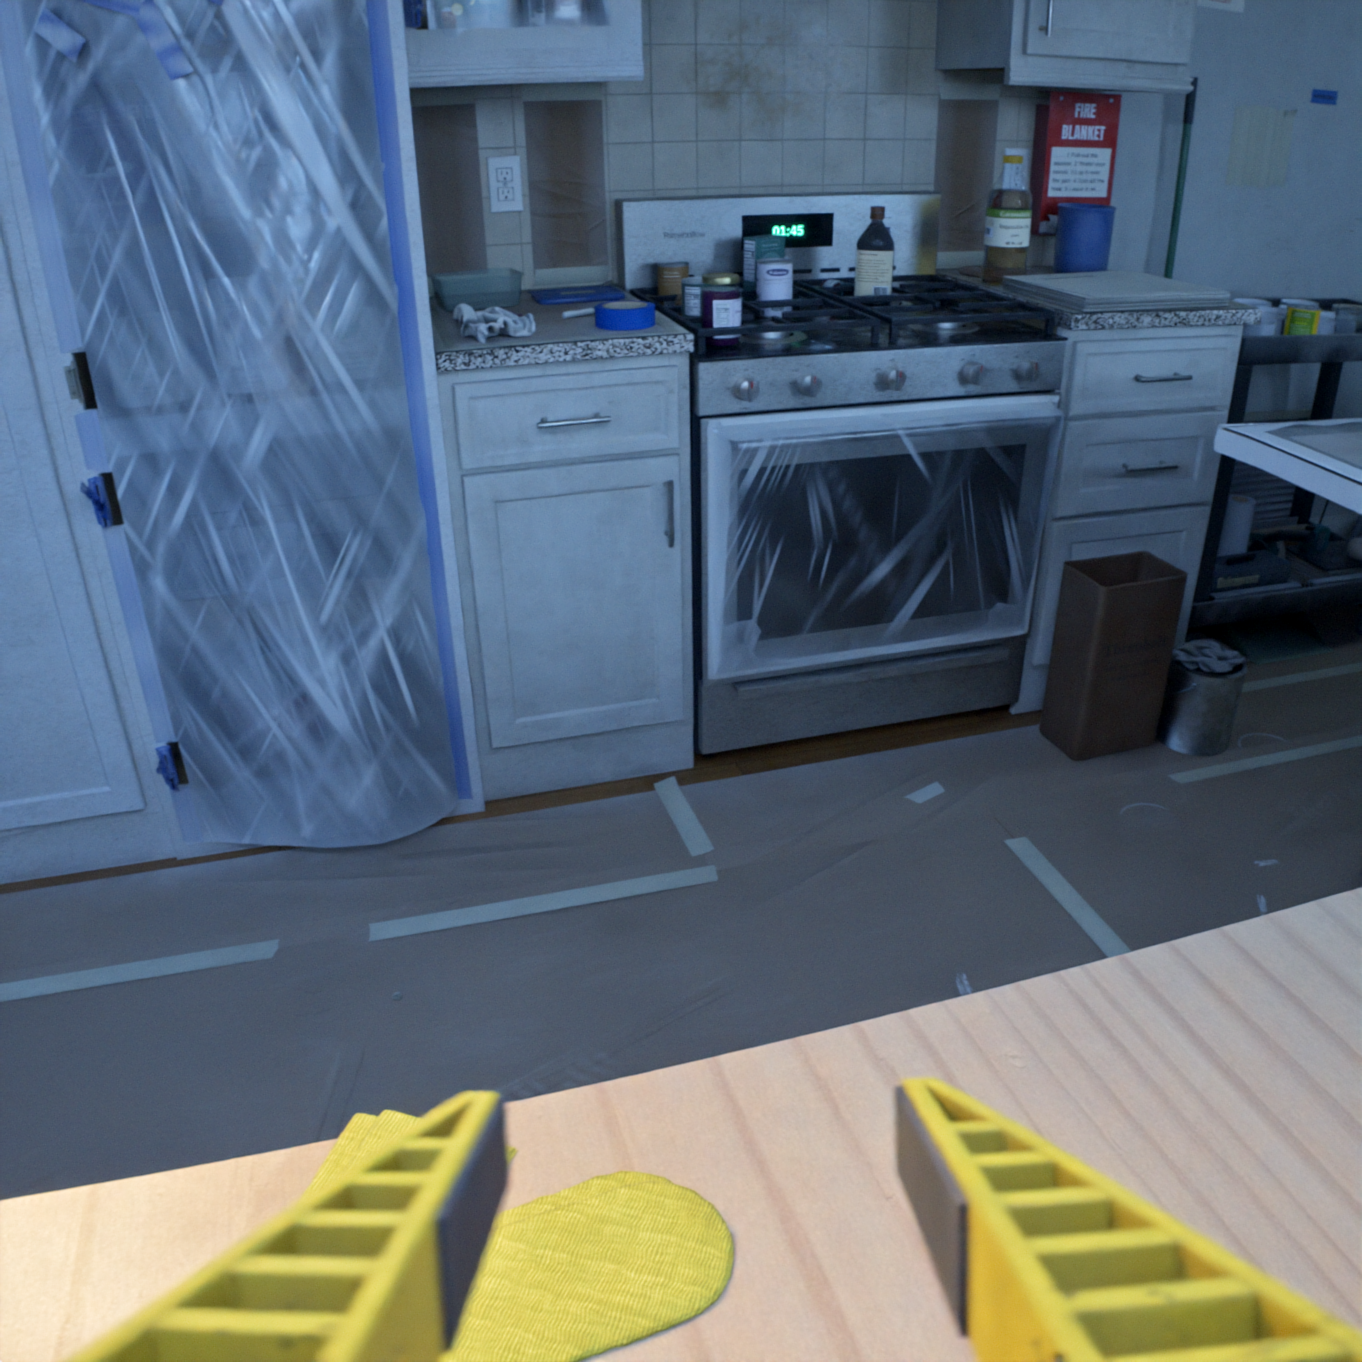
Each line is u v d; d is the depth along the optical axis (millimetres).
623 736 2338
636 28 1976
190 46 1492
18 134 1526
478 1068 1679
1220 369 2301
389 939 1941
